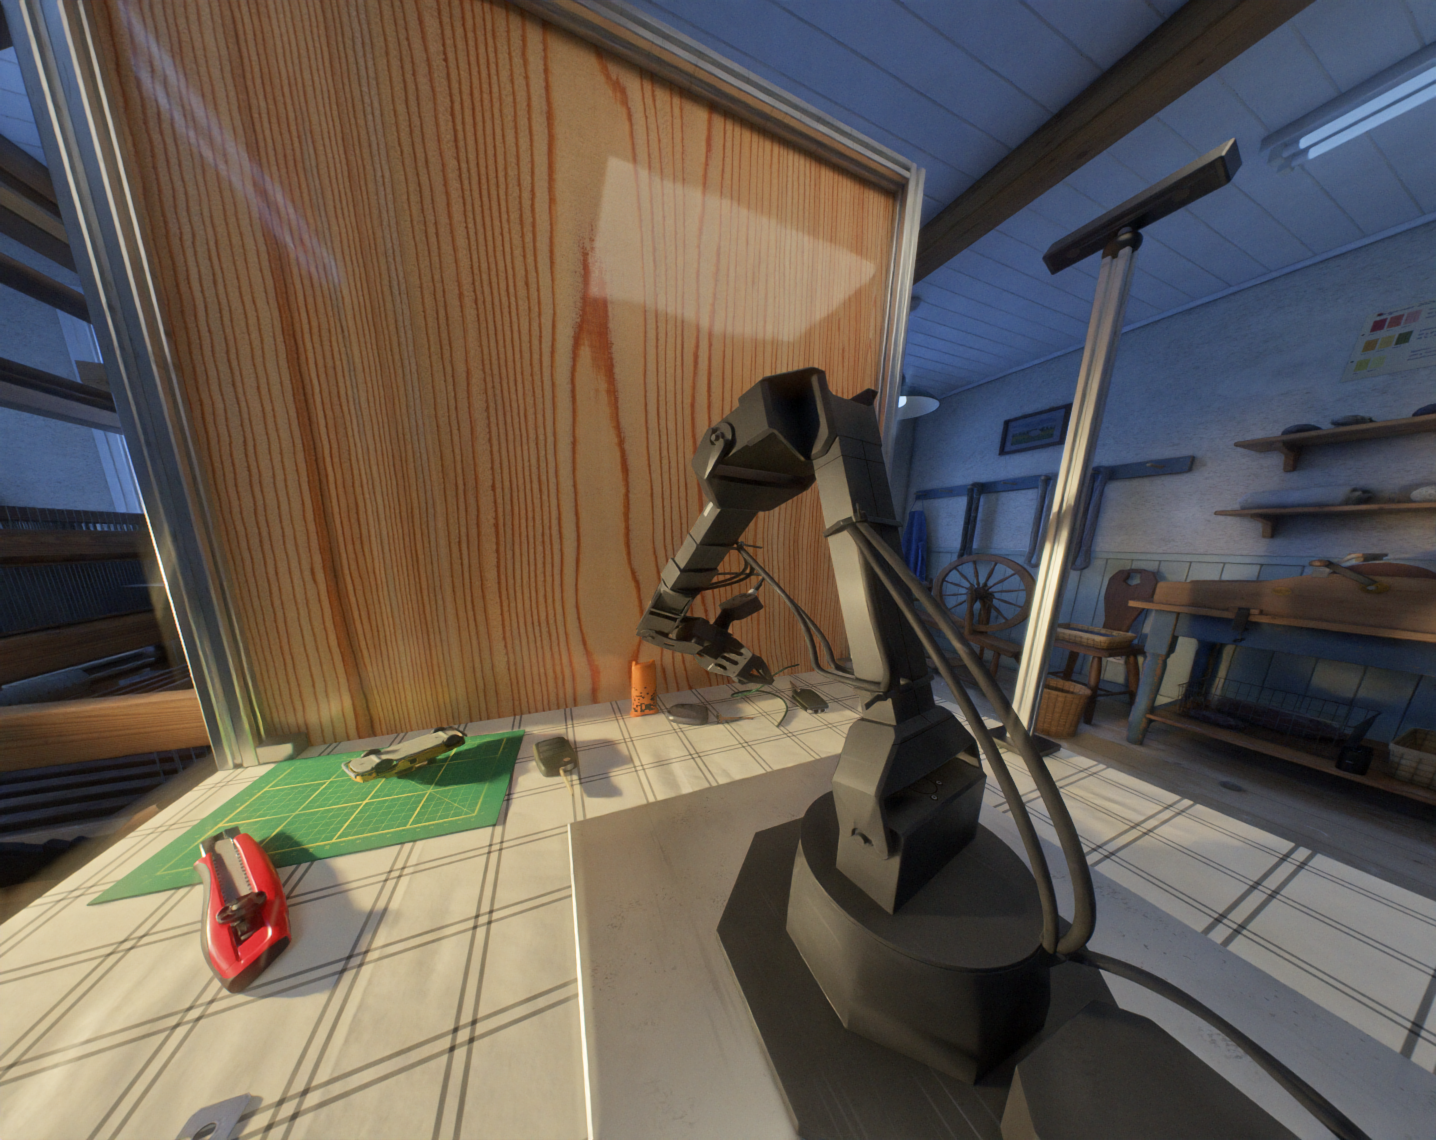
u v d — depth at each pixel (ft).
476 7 1.262
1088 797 1.250
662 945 0.751
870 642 0.678
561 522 1.675
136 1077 0.578
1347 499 4.138
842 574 0.712
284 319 1.234
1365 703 4.447
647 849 0.982
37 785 3.077
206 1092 0.564
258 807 1.143
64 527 2.332
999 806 1.202
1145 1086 0.467
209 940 0.741
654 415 1.738
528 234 1.433
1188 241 4.367
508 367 1.490
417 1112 0.547
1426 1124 0.531
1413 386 4.097
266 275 1.200
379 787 1.242
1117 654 5.391
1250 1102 0.455
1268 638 4.009
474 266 1.391
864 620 0.683
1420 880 3.018
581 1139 0.525
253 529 1.303
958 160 3.480
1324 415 4.578
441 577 1.542
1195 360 5.464
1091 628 6.120
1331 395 4.530
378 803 1.168
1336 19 2.517
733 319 1.790
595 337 1.585
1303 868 0.985
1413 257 4.059
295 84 1.147
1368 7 2.459
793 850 0.957
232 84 1.103
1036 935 0.577
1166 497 5.800
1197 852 1.032
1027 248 4.504
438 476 1.473
